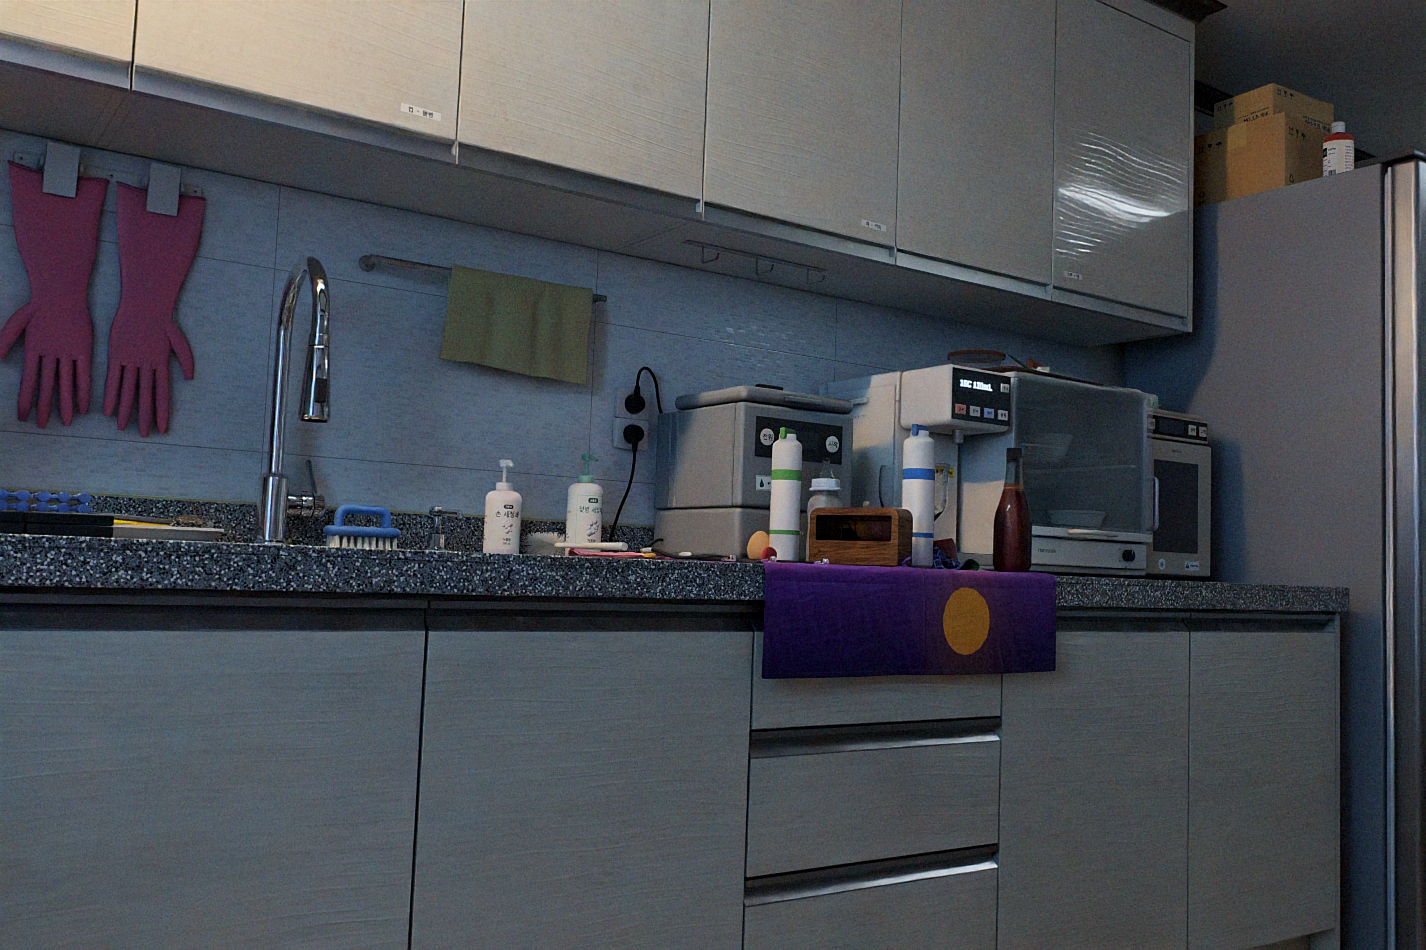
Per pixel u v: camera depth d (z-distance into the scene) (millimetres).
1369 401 2672
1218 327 2988
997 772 1972
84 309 1828
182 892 1278
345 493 2060
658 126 2077
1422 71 3299
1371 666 2626
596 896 1552
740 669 1693
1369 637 2634
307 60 1744
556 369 2227
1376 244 2686
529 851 1502
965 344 2917
